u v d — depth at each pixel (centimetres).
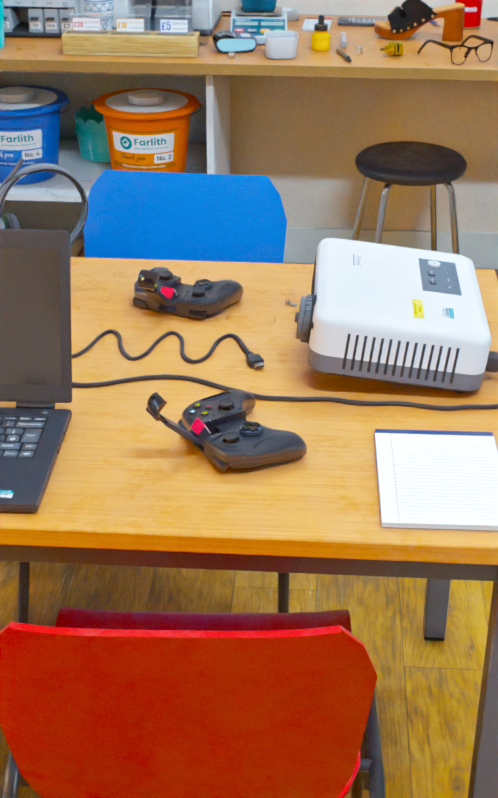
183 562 144.6
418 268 179.4
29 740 126.7
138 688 119.1
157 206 228.7
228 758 128.0
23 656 115.9
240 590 248.5
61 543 139.7
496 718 152.0
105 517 141.0
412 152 350.9
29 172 187.3
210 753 127.3
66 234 155.6
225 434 149.3
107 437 156.7
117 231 230.2
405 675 226.7
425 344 162.0
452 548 136.8
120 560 145.0
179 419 160.9
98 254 231.2
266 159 384.9
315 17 357.2
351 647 114.7
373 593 248.0
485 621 240.5
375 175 340.0
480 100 372.2
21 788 202.0
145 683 118.5
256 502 143.9
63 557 145.3
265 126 380.0
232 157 385.3
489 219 389.8
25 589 215.1
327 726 124.0
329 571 143.9
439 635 234.4
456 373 163.8
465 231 392.0
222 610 242.9
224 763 128.7
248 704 120.8
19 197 336.5
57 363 159.2
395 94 372.9
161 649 114.1
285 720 122.9
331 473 149.6
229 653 114.6
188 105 335.3
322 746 126.6
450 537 138.0
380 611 243.0
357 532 138.7
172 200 228.2
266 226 227.4
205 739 125.4
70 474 149.0
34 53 316.2
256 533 138.4
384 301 167.7
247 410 160.4
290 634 112.6
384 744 211.3
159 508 142.6
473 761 158.7
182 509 142.5
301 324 166.8
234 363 175.1
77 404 164.2
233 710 121.6
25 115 329.6
